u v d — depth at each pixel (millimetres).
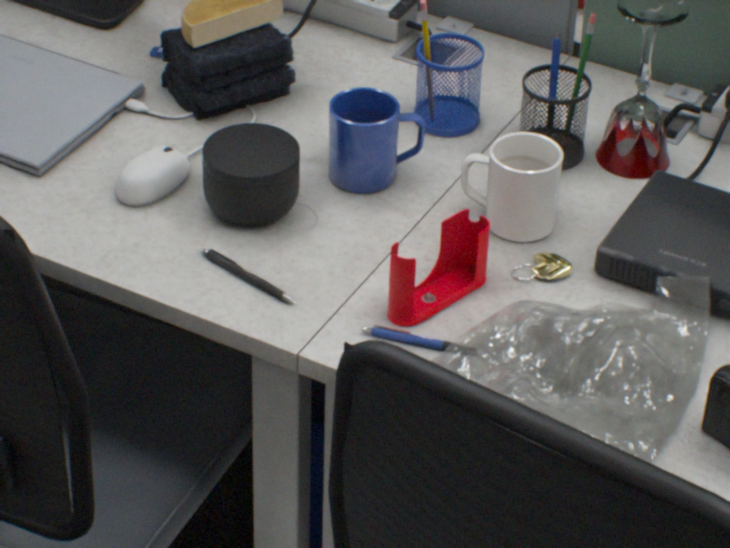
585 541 1530
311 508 2670
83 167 2194
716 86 2290
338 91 2343
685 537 1457
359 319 1980
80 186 2163
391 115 2166
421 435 1587
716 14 2294
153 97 2321
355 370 1591
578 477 1485
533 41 2449
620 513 1483
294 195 2102
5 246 1710
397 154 2232
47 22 2462
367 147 2123
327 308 1993
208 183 2085
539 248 2089
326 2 2462
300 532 2140
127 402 2290
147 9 2496
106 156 2214
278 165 2069
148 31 2450
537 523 1554
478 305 2004
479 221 2013
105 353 2359
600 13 2376
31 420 1893
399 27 2431
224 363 2349
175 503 2161
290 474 2084
